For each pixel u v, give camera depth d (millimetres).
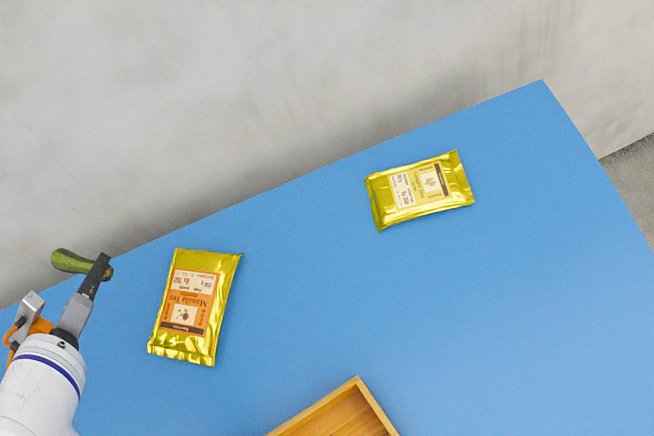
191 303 958
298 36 962
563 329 838
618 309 827
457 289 908
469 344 864
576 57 1297
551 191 944
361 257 971
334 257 982
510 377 826
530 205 942
